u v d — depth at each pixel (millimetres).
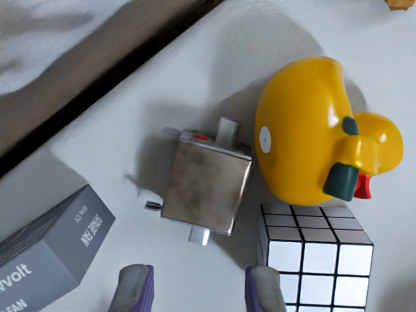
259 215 327
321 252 273
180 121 315
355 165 244
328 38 301
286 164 260
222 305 347
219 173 293
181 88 310
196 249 337
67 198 325
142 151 321
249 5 297
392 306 344
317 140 251
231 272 340
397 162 283
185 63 306
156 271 341
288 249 273
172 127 316
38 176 326
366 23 298
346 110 258
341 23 299
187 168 292
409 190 323
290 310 282
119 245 337
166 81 309
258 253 322
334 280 278
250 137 317
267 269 199
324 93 255
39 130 893
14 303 250
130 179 325
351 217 309
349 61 304
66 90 592
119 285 190
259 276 194
